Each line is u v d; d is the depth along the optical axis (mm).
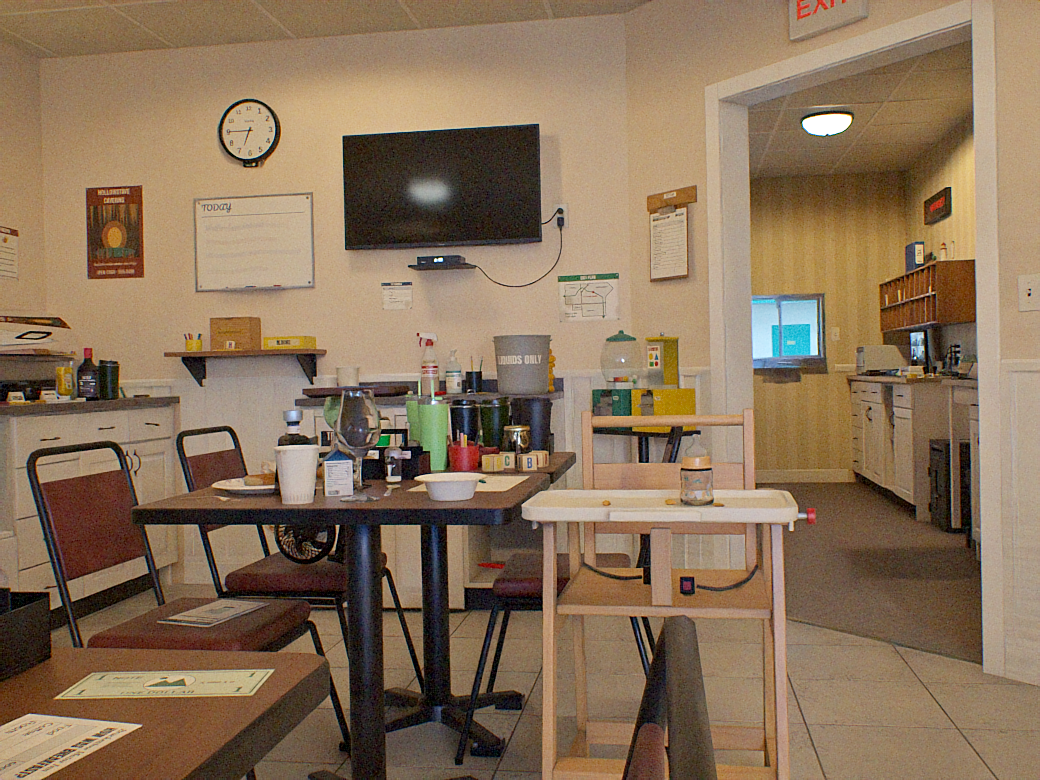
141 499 4492
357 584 2128
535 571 2631
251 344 4605
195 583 4792
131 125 4820
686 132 4156
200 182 4769
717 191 4003
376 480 2323
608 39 4458
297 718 789
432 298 4601
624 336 4173
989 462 3113
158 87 4795
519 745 2624
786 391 8394
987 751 2513
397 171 4528
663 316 4294
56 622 3981
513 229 4449
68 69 4866
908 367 6918
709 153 4033
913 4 3302
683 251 4146
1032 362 2998
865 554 5143
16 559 3636
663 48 4253
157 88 4796
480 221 4472
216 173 4756
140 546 2392
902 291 7407
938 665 3235
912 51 3412
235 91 4735
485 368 4568
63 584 2097
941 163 7085
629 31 4423
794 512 1699
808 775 2390
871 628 3703
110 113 4836
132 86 4816
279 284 4708
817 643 3521
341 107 4655
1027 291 3002
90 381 4146
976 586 4355
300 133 4688
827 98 5941
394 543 4109
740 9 3903
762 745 2237
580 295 4492
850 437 8320
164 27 4492
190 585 4752
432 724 2795
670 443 2833
